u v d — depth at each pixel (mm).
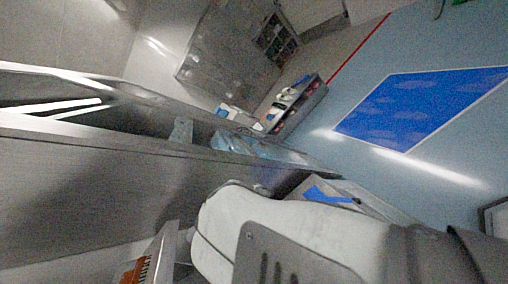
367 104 1173
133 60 1903
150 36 1826
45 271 268
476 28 856
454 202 663
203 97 2651
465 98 771
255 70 2348
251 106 2801
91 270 294
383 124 1022
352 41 1613
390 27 1311
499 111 672
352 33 1667
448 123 782
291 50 2671
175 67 2158
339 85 1490
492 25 809
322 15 1773
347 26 1764
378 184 905
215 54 1943
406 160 850
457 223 635
